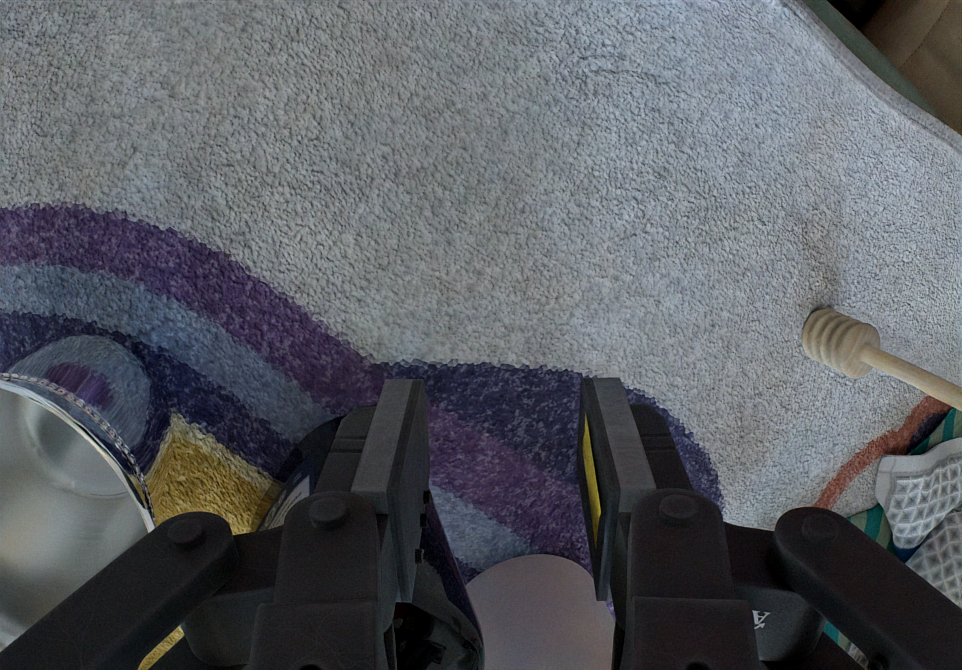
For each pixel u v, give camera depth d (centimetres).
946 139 22.6
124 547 15.8
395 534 9.5
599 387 11.8
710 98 19.9
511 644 19.0
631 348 21.8
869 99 21.1
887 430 26.3
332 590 7.2
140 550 7.6
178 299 17.9
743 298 22.3
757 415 23.9
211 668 8.2
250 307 18.5
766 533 8.6
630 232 20.6
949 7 36.1
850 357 21.1
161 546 7.7
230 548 7.9
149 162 16.5
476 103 18.3
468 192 19.0
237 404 19.2
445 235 19.3
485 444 21.5
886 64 21.5
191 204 17.2
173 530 7.8
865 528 27.5
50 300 16.8
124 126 16.0
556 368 21.3
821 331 22.5
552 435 22.0
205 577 7.5
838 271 23.1
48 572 14.5
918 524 26.6
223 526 8.2
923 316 25.0
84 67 15.1
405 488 9.9
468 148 18.7
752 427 24.0
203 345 18.4
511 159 19.0
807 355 23.8
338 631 6.0
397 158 18.3
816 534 7.5
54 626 6.2
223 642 8.0
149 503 13.0
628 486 9.1
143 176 16.6
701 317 22.1
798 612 7.6
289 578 7.4
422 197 18.8
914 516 26.5
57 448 17.6
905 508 26.5
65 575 14.7
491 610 20.6
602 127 19.4
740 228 21.5
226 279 18.1
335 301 19.1
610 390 11.7
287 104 17.1
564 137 19.2
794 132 20.8
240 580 8.0
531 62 18.3
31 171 15.6
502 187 19.2
